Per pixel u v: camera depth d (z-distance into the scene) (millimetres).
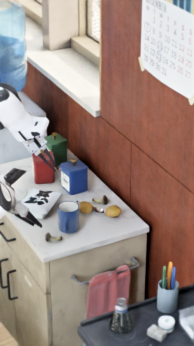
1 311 3405
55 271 2779
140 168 2905
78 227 2854
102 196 3065
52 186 3129
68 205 2862
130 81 2824
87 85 3313
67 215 2796
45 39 3672
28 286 2970
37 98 3679
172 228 2787
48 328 2885
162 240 2875
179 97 2550
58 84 3358
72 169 3033
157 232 2897
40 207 2910
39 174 3118
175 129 2618
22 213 2612
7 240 2964
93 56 3501
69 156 3345
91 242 2793
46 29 3635
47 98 3568
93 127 3192
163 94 2637
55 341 2928
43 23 3651
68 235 2831
